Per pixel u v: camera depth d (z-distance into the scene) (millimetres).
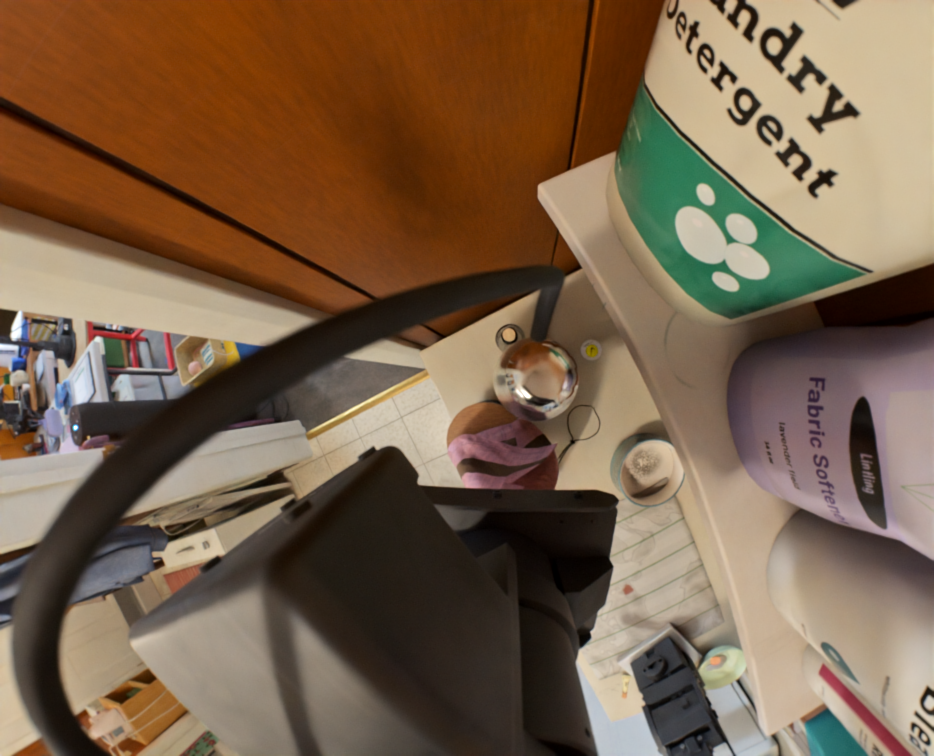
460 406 510
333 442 1527
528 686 63
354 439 1508
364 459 84
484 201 233
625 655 435
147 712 873
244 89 83
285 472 1575
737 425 155
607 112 178
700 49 59
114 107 59
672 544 441
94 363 956
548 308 71
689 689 337
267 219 150
